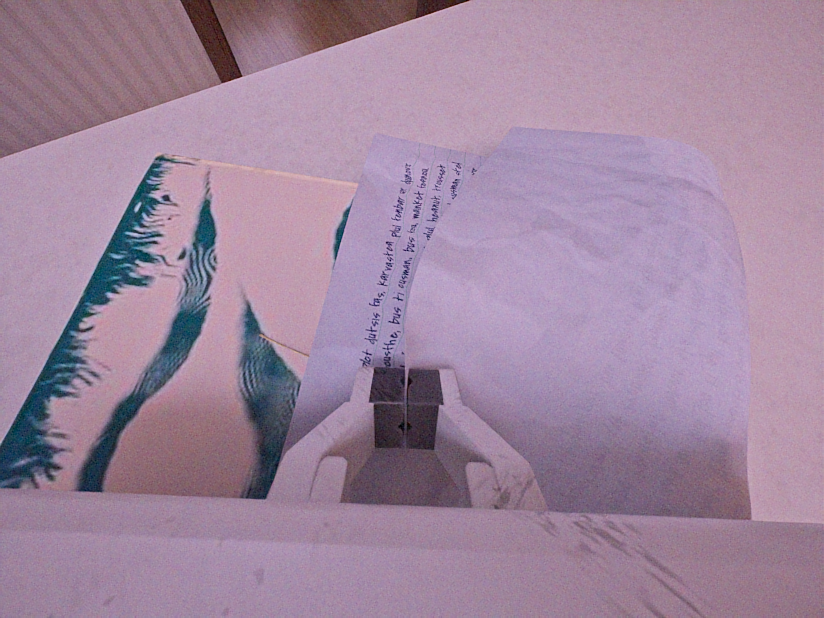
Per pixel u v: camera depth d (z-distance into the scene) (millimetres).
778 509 128
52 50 858
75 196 162
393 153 146
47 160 168
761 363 149
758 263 167
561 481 88
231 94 191
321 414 104
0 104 893
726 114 205
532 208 113
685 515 75
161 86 1052
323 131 184
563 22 230
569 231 107
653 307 94
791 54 230
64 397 104
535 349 98
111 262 120
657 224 108
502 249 102
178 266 121
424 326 91
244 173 137
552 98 202
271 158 176
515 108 198
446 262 97
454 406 78
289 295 119
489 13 229
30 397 103
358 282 120
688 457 78
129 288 117
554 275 99
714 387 84
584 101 203
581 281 98
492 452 64
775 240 173
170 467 98
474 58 212
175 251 123
